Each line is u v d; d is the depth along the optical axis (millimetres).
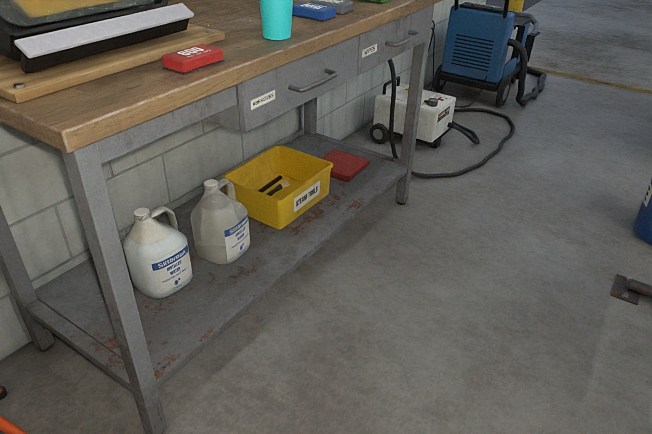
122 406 1436
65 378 1508
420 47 1925
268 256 1680
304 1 1619
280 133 2354
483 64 3169
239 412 1429
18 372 1521
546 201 2379
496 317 1756
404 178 2243
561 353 1632
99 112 877
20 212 1446
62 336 1390
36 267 1547
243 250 1667
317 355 1602
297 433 1381
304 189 1834
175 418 1409
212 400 1459
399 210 2287
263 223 1833
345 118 2811
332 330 1689
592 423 1428
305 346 1630
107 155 936
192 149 1922
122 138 950
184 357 1332
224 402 1454
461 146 2828
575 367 1588
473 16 3072
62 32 982
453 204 2339
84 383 1495
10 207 1417
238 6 1541
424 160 2682
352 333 1680
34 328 1523
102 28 1034
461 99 3401
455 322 1732
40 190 1473
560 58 4197
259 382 1513
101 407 1432
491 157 2729
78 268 1608
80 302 1486
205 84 1032
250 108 1193
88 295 1510
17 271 1415
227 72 1072
